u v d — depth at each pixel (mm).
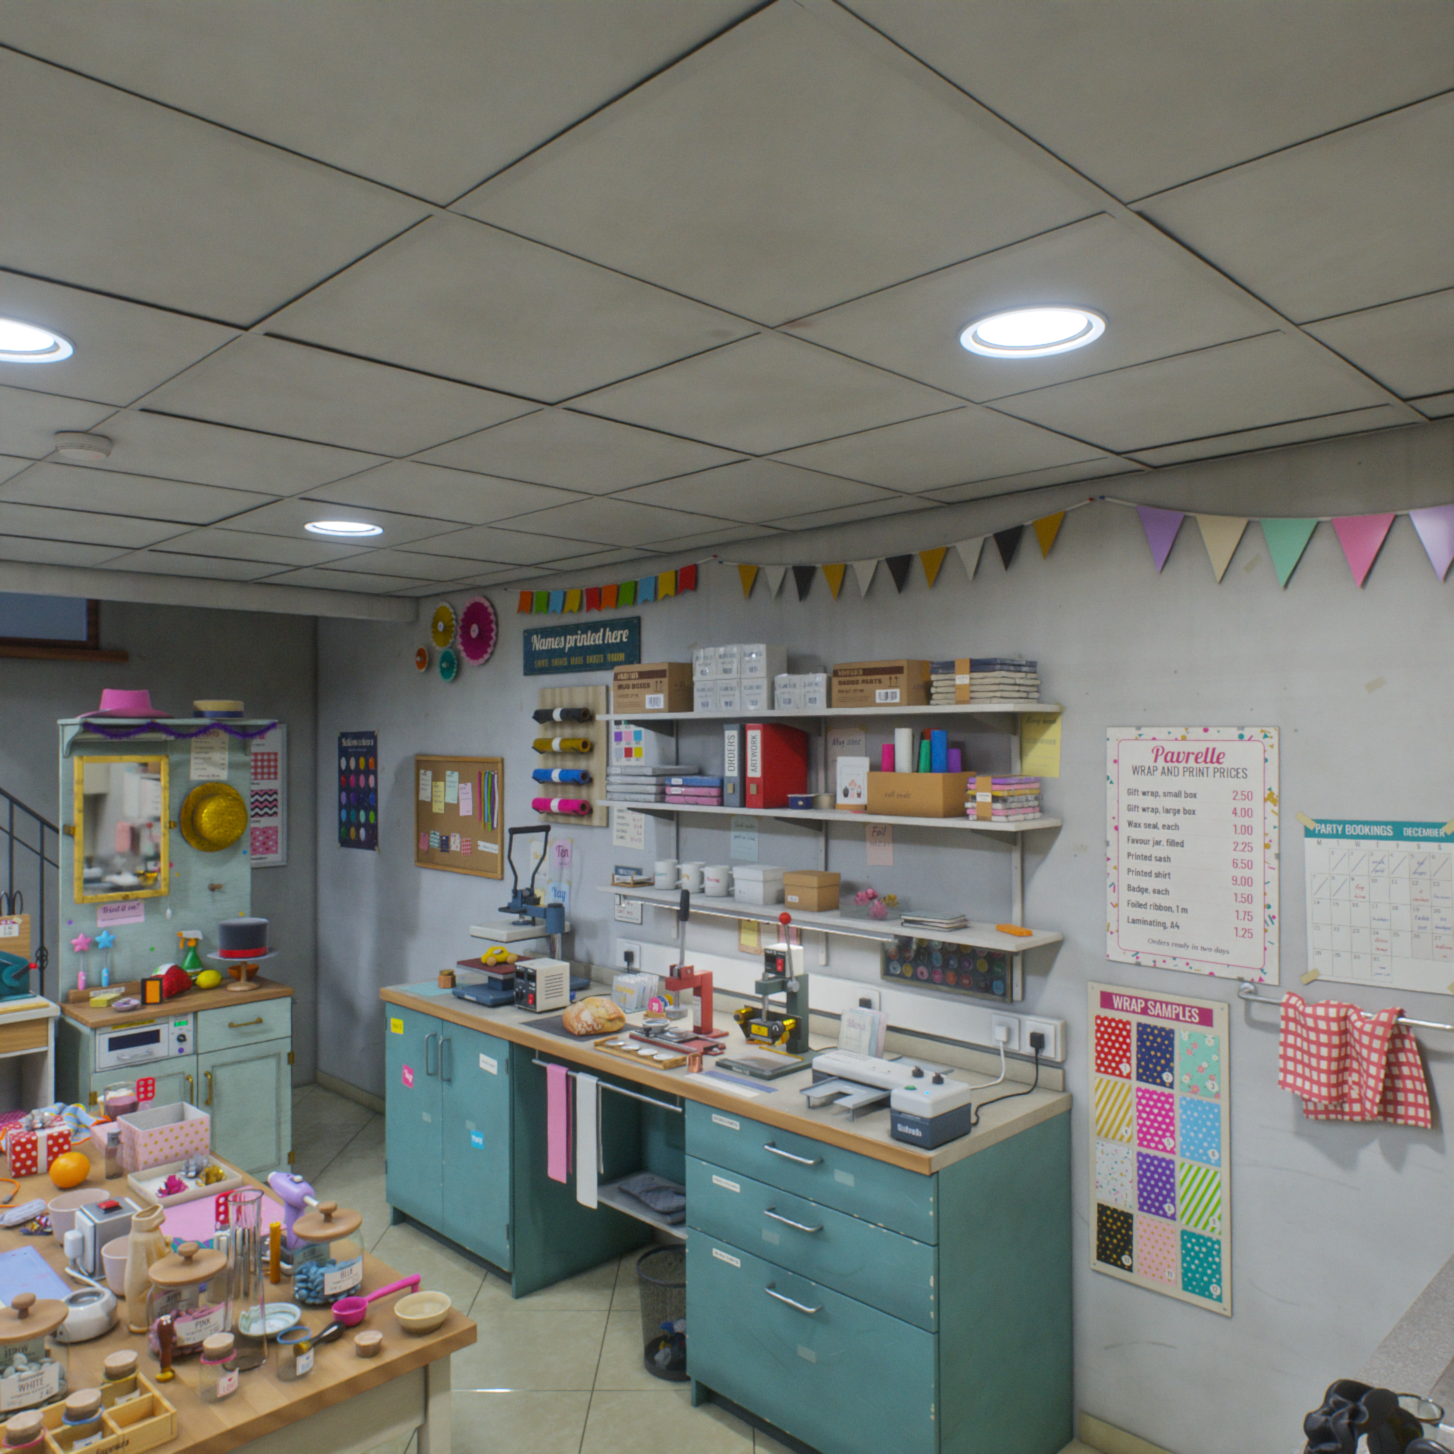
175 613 5625
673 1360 3259
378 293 1705
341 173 1332
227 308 1766
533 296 1716
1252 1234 2679
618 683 3971
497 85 1162
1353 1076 2481
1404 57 1119
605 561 4296
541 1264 3819
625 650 4292
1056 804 3041
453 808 5143
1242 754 2695
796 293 1707
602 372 2077
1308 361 2030
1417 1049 2439
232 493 3087
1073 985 3004
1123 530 2911
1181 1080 2790
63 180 1356
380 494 3113
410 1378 1794
